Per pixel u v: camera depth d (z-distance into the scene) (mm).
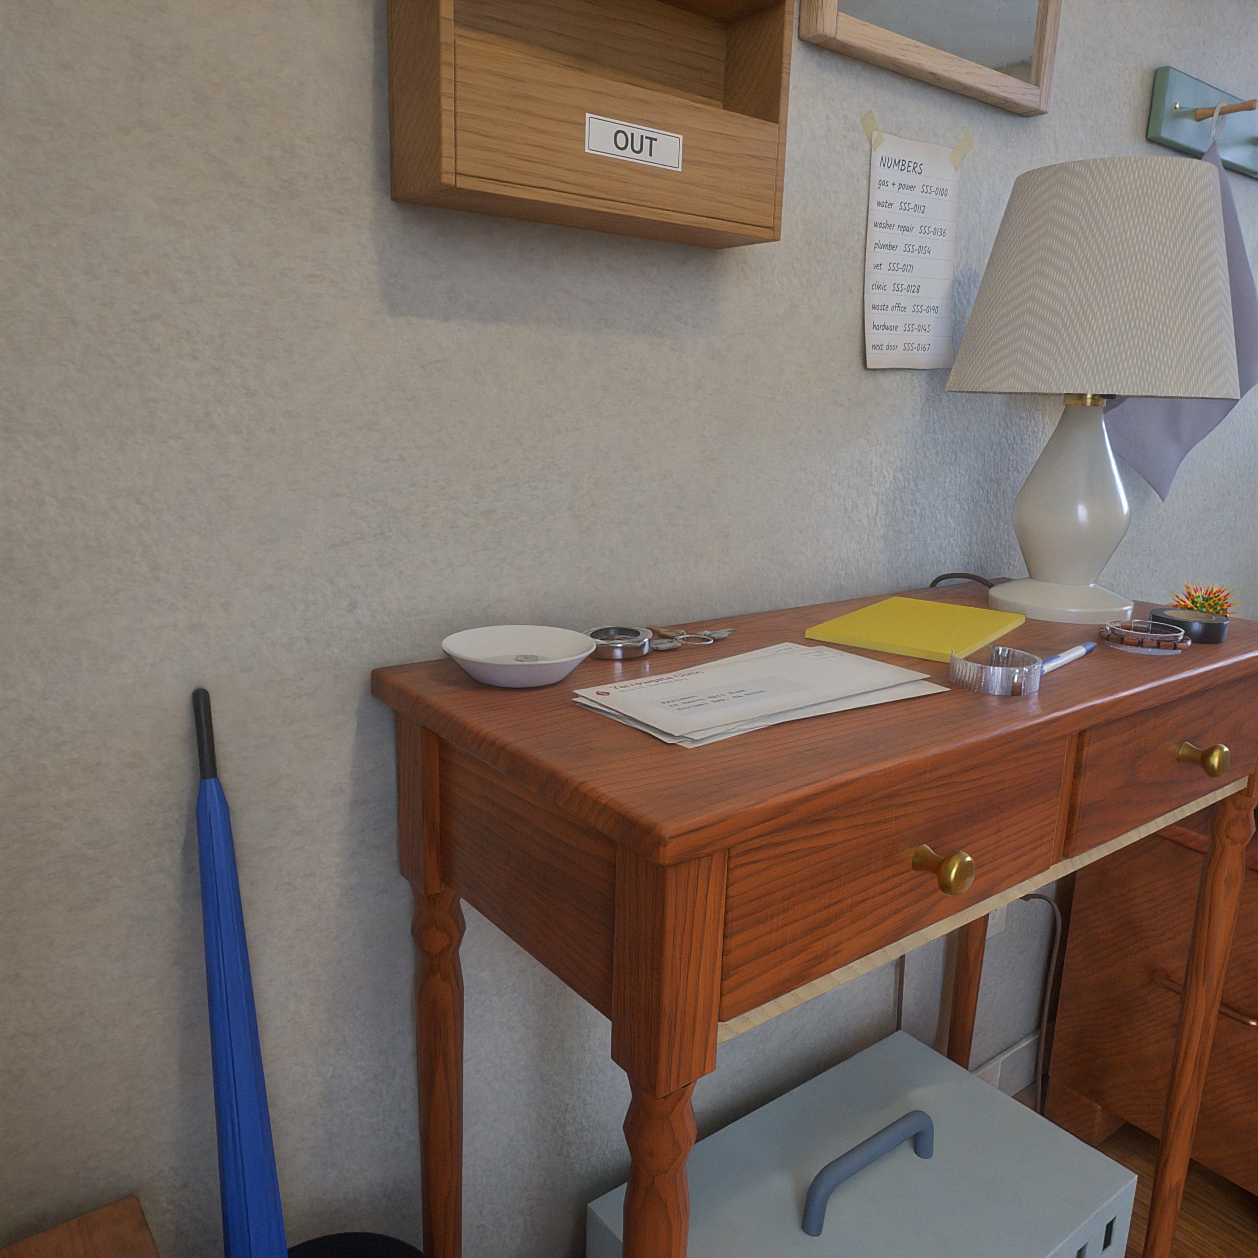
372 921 785
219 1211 753
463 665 682
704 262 858
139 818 663
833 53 901
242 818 705
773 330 922
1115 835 797
